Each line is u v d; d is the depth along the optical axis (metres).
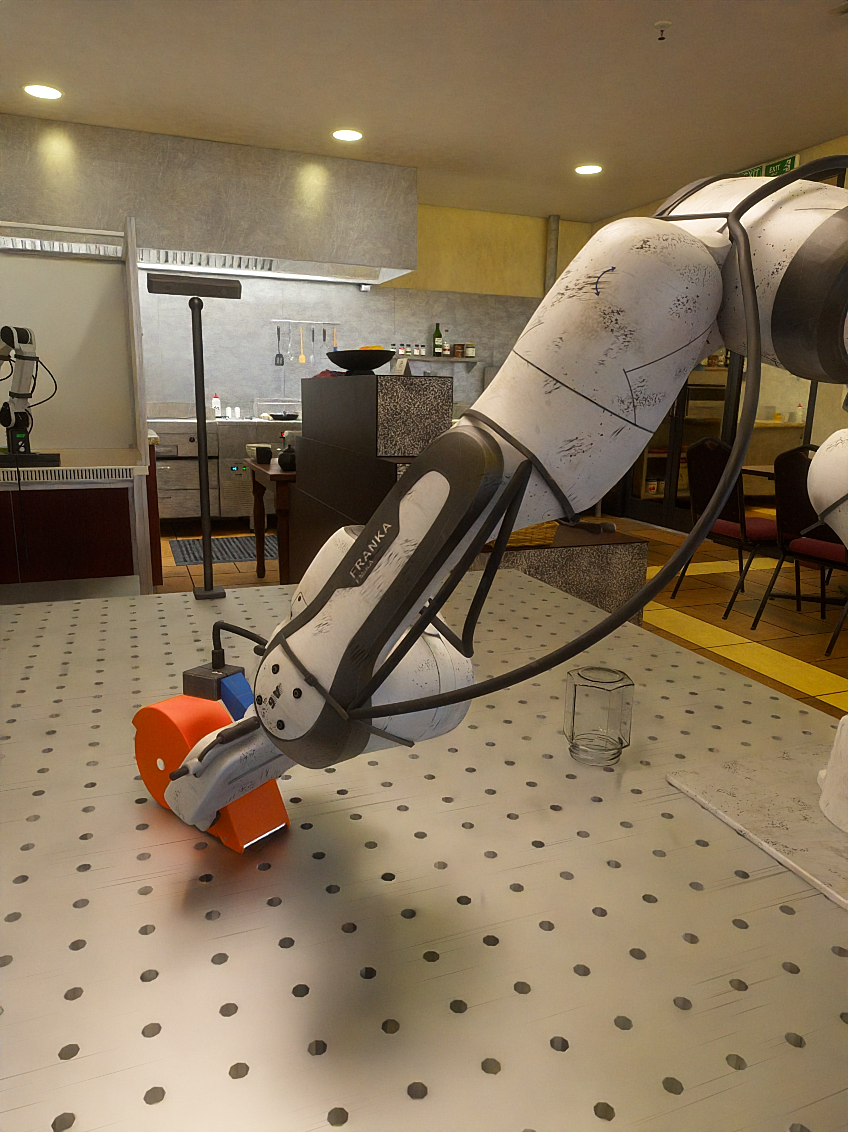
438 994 0.537
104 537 3.815
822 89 4.108
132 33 3.609
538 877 0.670
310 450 3.253
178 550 5.397
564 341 0.458
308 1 3.282
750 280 0.426
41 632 1.309
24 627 1.335
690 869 0.685
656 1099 0.460
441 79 4.071
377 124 4.775
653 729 0.972
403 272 6.063
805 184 0.462
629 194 6.315
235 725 0.628
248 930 0.597
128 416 3.617
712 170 5.606
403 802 0.788
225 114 4.651
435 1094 0.461
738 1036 0.507
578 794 0.810
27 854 0.689
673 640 3.640
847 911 0.633
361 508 2.593
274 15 3.410
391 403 2.382
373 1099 0.457
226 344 6.433
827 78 3.967
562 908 0.630
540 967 0.565
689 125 4.689
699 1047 0.498
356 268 6.505
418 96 4.311
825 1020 0.521
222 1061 0.481
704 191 0.518
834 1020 0.521
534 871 0.678
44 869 0.668
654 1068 0.481
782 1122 0.447
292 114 4.629
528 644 1.294
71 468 2.719
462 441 0.468
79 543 3.779
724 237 0.470
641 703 1.054
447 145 5.154
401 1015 0.519
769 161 5.369
